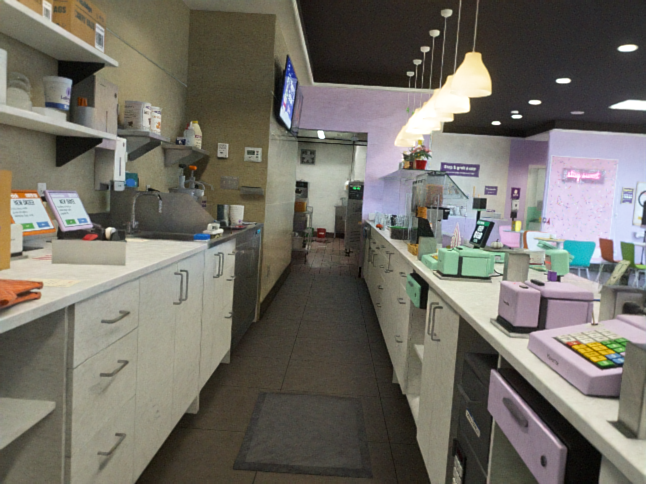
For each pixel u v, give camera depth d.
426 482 2.270
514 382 1.189
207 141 4.752
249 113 4.722
